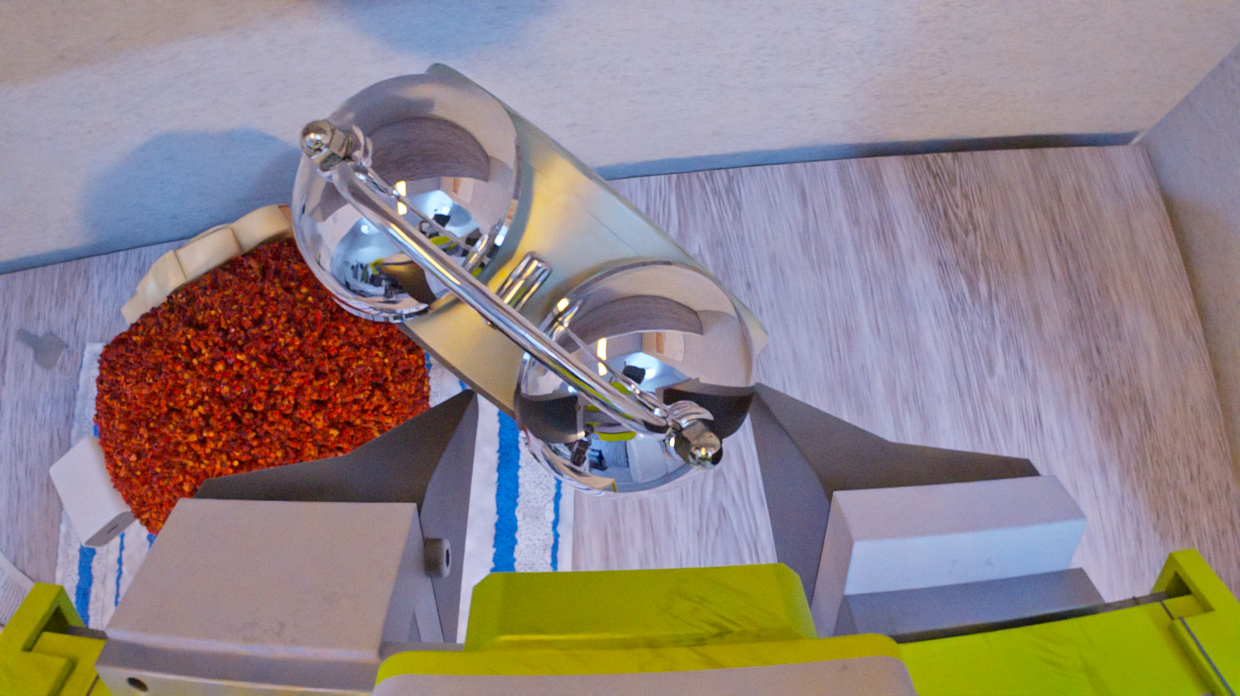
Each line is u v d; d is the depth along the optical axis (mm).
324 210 138
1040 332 460
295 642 84
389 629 90
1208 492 431
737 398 152
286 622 87
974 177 489
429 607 113
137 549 419
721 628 73
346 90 384
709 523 431
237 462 306
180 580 92
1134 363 455
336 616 89
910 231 478
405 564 100
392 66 371
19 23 278
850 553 103
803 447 130
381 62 367
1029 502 107
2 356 456
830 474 118
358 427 334
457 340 155
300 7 318
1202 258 470
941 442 442
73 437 437
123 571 415
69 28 291
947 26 384
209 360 308
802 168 490
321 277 145
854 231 478
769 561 425
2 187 396
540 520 427
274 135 411
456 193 136
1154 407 447
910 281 469
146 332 311
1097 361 455
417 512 109
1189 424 443
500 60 380
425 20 342
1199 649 89
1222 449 438
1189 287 469
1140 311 464
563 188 152
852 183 487
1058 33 391
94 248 497
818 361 456
